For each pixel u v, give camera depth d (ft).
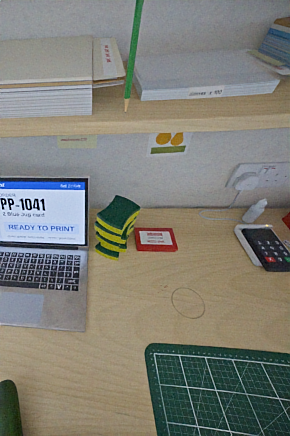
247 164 1.955
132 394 1.376
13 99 0.916
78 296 1.764
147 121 0.887
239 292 1.742
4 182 1.784
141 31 1.330
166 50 1.392
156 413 1.309
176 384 1.388
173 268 1.912
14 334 1.647
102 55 1.052
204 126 0.887
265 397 1.337
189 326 1.604
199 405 1.323
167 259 1.973
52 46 1.188
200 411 1.307
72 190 1.756
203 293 1.753
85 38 1.264
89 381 1.431
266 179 2.061
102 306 1.741
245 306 1.672
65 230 1.964
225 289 1.763
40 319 1.666
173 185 2.217
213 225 2.186
